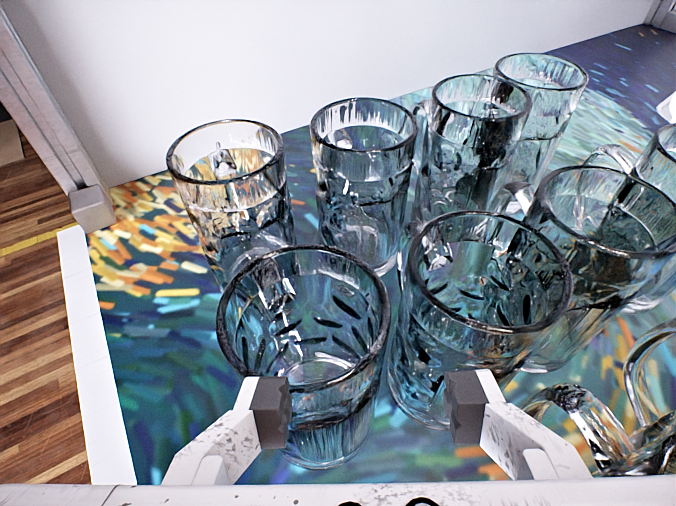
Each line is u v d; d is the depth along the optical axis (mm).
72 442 1034
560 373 323
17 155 1968
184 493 83
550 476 88
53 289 1385
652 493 75
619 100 639
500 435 109
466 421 116
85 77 407
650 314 360
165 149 506
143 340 351
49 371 1173
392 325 357
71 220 1631
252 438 118
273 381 127
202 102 490
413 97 653
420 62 630
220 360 337
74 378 1157
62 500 83
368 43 557
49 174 1856
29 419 1076
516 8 659
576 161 524
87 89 415
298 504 79
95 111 434
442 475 274
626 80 689
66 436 1044
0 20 316
